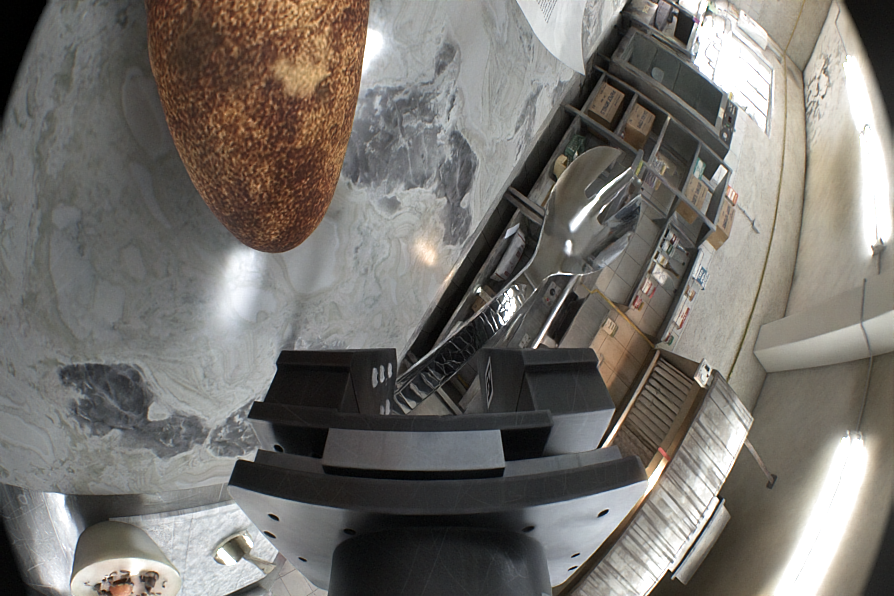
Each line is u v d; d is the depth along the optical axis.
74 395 0.052
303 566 0.073
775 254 1.603
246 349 0.147
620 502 0.055
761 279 1.668
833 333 0.598
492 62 0.179
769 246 1.629
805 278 1.220
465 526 0.053
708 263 1.965
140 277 0.076
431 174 0.201
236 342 0.139
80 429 0.056
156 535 0.122
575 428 0.073
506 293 0.155
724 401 1.239
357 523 0.052
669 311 2.037
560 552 0.068
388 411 0.134
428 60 0.142
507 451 0.067
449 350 0.159
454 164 0.214
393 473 0.056
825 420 0.607
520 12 0.165
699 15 1.526
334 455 0.057
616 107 2.086
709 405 1.284
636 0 1.893
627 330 2.229
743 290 1.777
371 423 0.063
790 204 1.489
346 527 0.053
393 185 0.178
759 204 1.714
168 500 0.131
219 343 0.129
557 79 0.257
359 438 0.060
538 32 0.190
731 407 1.210
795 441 0.881
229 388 0.147
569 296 1.971
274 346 0.165
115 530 0.072
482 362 0.158
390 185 0.176
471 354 0.159
